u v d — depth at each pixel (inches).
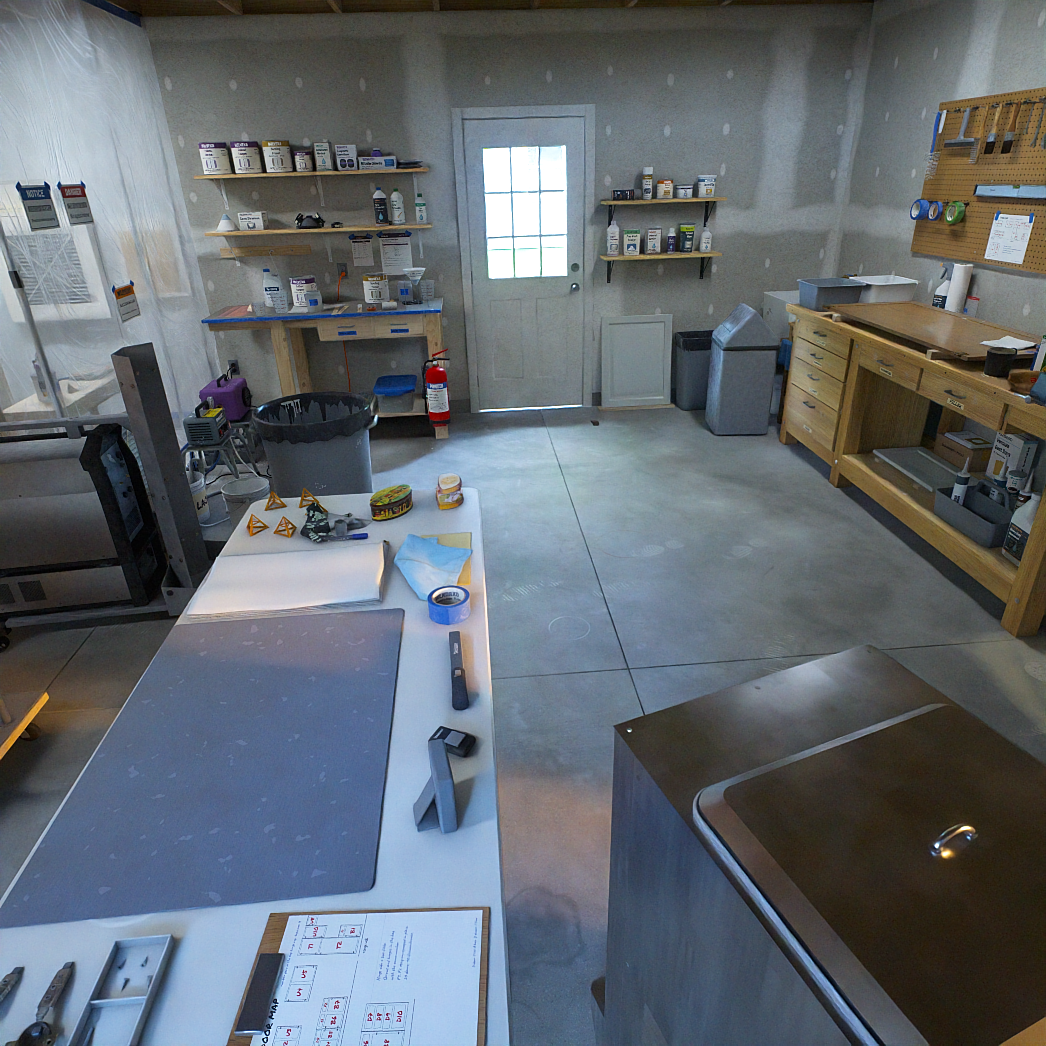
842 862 31.49
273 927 39.66
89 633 117.97
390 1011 35.43
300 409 146.23
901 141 173.77
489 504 159.17
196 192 188.00
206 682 59.27
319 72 178.47
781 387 206.27
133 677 107.08
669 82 185.59
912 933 28.51
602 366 214.74
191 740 53.16
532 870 75.48
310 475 132.86
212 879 42.51
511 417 215.19
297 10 173.81
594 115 186.99
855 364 149.95
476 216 196.08
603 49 181.19
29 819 83.57
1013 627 109.51
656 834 38.76
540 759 89.69
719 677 103.01
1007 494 118.47
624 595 123.56
